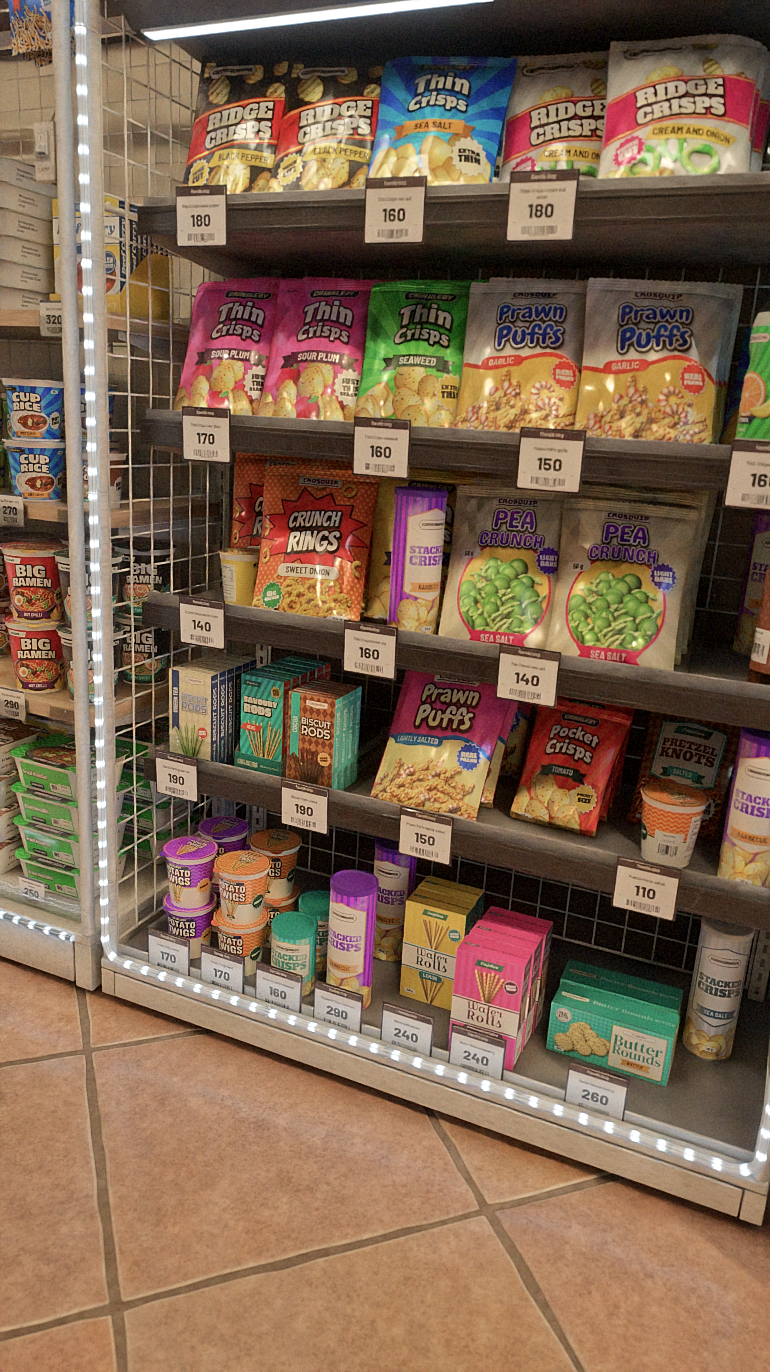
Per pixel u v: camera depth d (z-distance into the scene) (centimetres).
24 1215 114.4
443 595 136.8
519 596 125.3
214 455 131.6
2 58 185.3
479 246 125.7
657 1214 120.0
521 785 137.2
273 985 143.5
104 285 126.8
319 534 137.5
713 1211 121.0
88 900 151.7
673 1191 120.1
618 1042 132.7
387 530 140.0
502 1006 130.9
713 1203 118.2
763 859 116.5
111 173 181.3
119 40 173.5
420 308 128.3
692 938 155.5
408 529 126.5
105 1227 113.6
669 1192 120.4
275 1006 143.3
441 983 145.0
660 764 137.8
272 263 151.0
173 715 147.6
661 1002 137.2
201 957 148.4
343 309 132.3
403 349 125.8
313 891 156.0
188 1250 111.0
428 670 125.9
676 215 101.7
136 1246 111.1
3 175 143.2
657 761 138.4
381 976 153.3
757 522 130.1
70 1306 103.3
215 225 123.5
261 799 142.2
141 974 150.1
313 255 140.9
